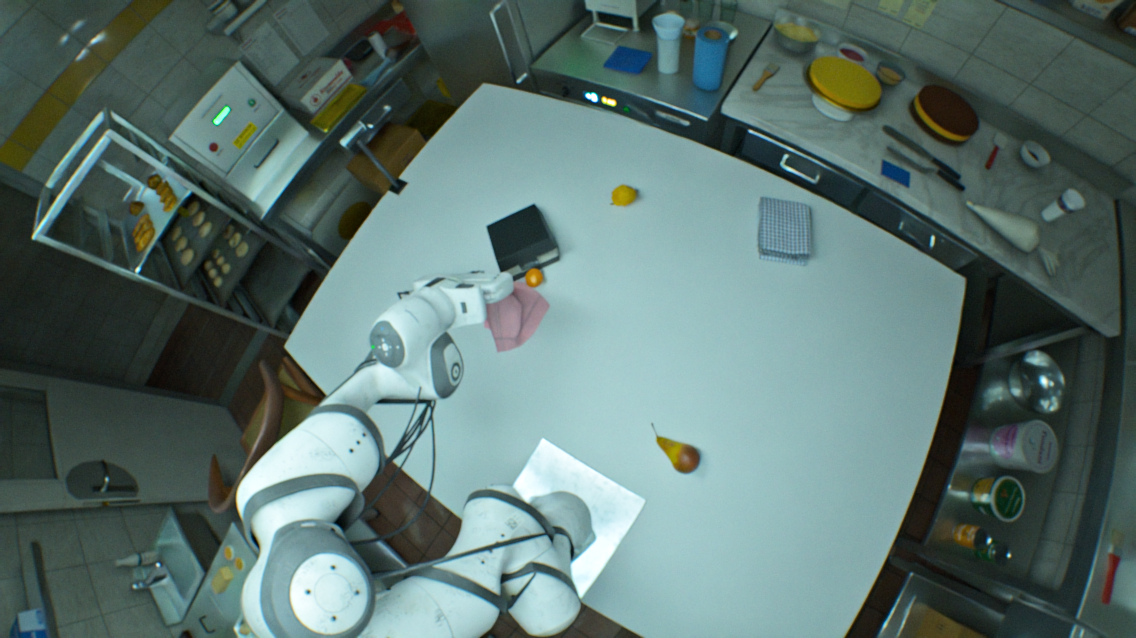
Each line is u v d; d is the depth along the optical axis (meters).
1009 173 0.873
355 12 1.684
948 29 0.833
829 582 0.667
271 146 1.382
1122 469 0.527
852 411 0.789
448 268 1.110
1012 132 0.906
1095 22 0.447
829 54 1.163
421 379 0.552
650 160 1.118
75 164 0.915
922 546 1.116
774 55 1.194
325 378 1.066
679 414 0.871
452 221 1.167
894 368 0.797
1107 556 0.475
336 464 0.347
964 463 1.171
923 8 0.837
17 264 1.259
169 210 1.033
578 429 0.899
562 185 1.139
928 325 0.808
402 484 1.794
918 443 0.723
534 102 1.293
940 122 0.913
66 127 0.835
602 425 0.893
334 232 2.192
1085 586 0.474
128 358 2.126
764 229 0.918
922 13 0.852
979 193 0.875
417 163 1.292
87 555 0.793
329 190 2.245
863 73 0.956
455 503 0.883
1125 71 0.533
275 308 1.728
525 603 0.444
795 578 0.689
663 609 0.722
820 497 0.741
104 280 1.788
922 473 1.360
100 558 0.825
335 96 1.564
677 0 1.400
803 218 0.899
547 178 1.158
